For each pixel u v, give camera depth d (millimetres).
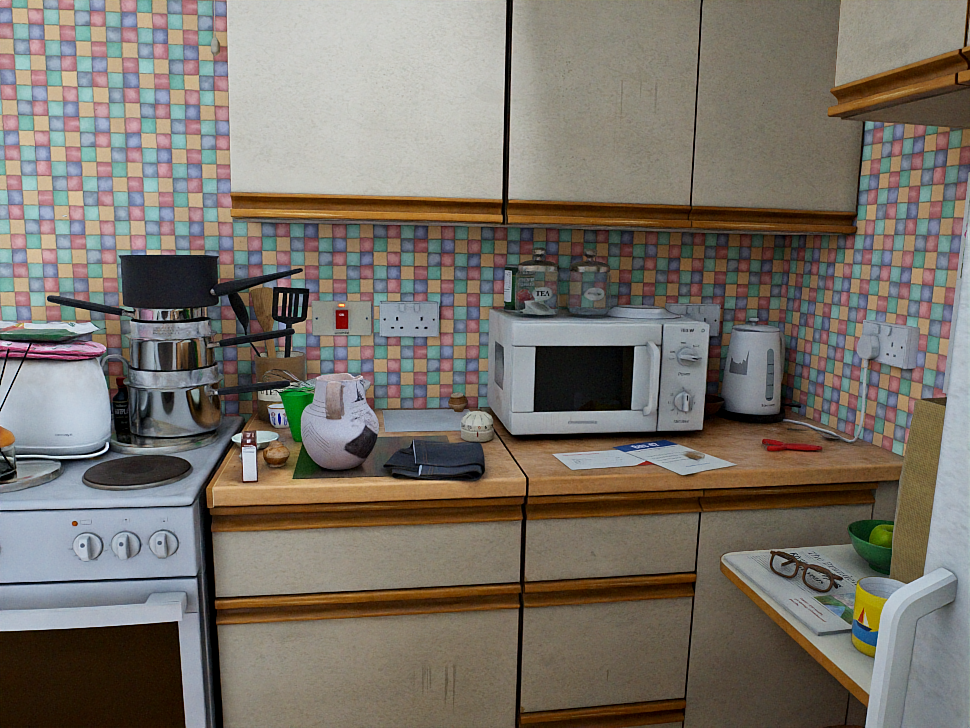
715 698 1548
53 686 1250
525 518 1414
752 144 1636
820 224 1705
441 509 1387
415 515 1375
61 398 1389
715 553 1488
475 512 1395
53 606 1227
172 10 1678
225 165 1754
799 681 1576
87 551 1195
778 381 1846
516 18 1509
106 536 1219
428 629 1413
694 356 1626
